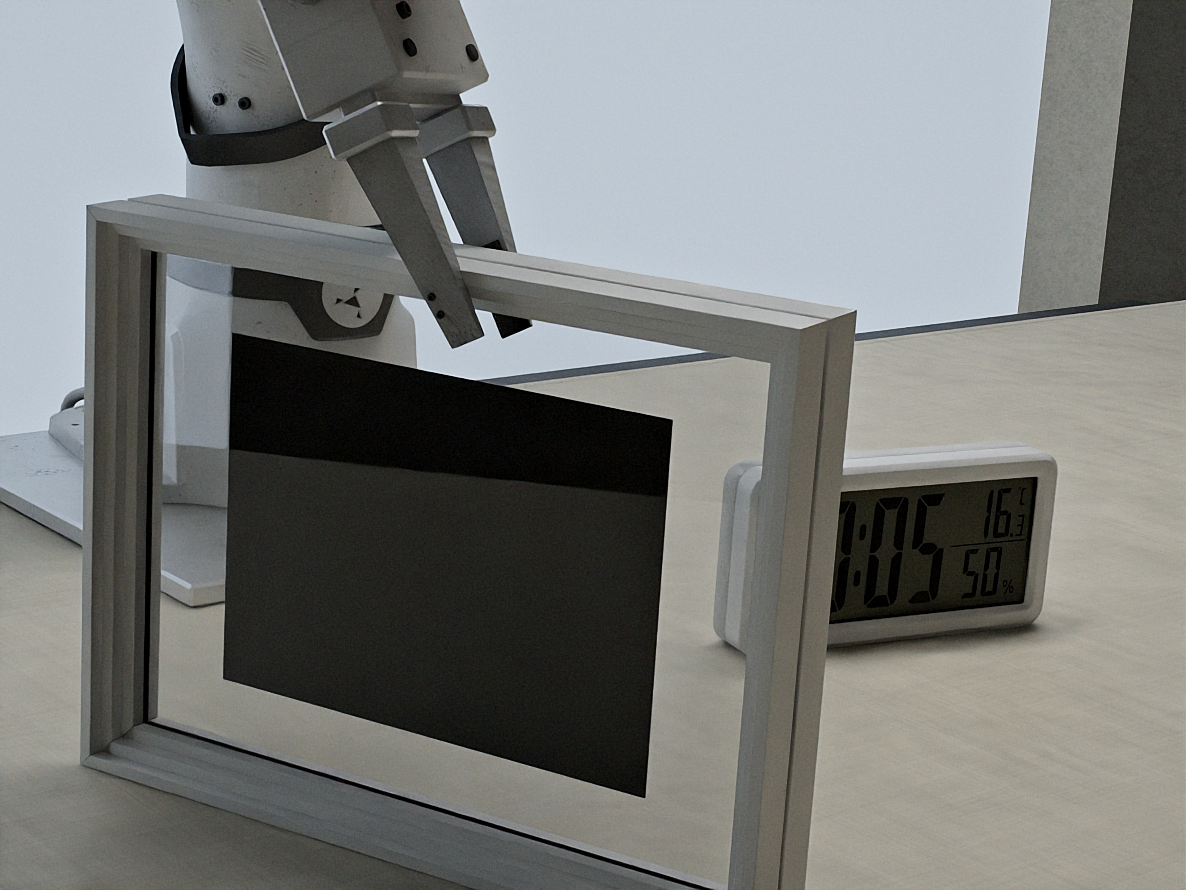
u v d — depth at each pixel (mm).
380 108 779
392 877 849
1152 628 1171
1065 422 1571
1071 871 890
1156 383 1701
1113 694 1077
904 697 1057
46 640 1059
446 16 835
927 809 938
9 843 857
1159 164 2836
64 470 1278
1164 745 1020
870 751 993
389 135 780
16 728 960
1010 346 1793
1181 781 982
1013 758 995
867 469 1096
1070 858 901
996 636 1145
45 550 1181
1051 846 911
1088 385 1682
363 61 787
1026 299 3011
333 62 791
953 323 1879
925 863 889
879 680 1076
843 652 1109
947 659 1109
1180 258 2829
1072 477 1437
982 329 1848
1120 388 1679
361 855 865
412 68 791
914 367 1703
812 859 886
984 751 1001
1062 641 1143
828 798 942
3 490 1246
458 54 832
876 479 1098
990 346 1789
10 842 858
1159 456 1500
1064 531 1325
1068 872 889
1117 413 1605
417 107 819
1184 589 1235
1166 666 1118
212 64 1197
